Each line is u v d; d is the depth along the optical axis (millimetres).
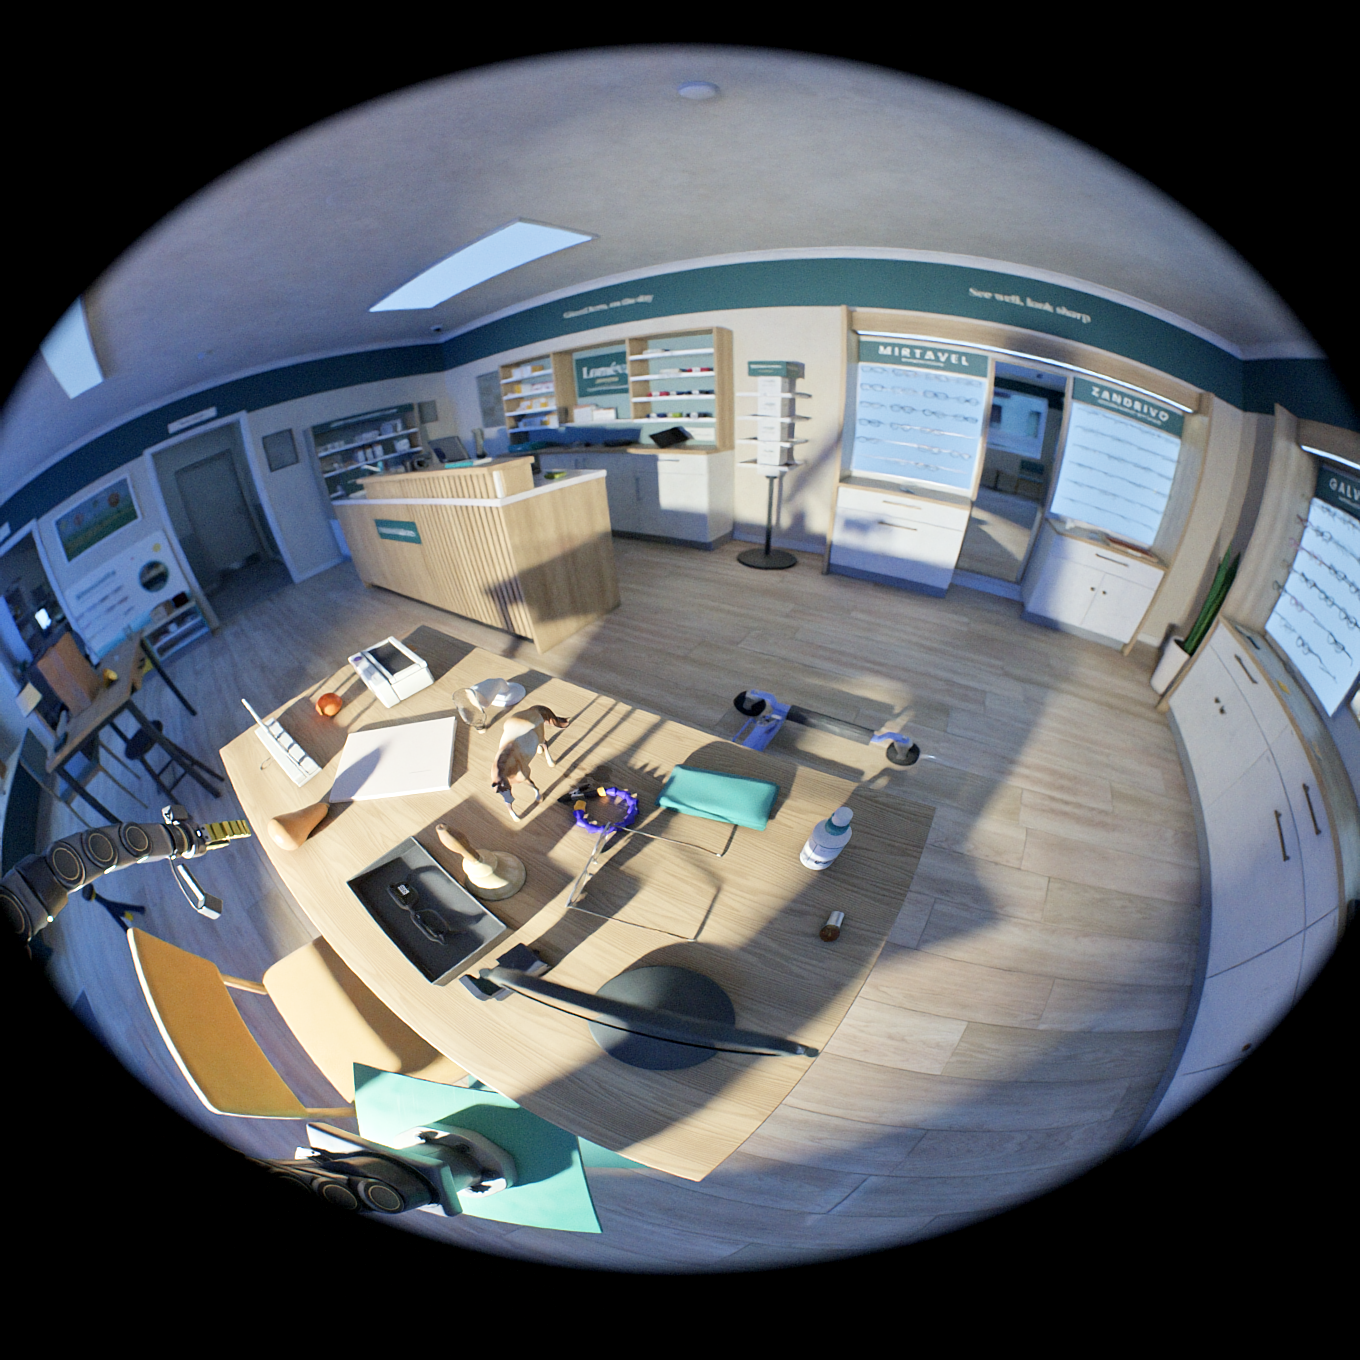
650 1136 180
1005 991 675
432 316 2499
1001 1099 341
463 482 1638
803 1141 384
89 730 620
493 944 383
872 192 716
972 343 1529
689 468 2854
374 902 416
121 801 1024
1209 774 921
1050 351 1288
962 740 1545
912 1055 578
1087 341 1197
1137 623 1822
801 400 2508
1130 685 1724
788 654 2097
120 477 1322
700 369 2479
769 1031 301
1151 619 1993
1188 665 1304
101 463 1058
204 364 1253
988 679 1862
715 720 1729
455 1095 256
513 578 1876
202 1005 177
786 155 513
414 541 2154
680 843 504
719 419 2674
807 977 357
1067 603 2071
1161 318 688
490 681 733
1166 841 908
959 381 1808
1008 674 1886
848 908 429
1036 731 1537
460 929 403
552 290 2467
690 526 3175
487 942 374
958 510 2155
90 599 1423
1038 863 1022
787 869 485
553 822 557
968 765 1433
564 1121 192
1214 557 1399
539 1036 293
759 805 557
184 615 2436
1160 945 565
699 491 2941
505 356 3277
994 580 2598
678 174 732
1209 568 1465
